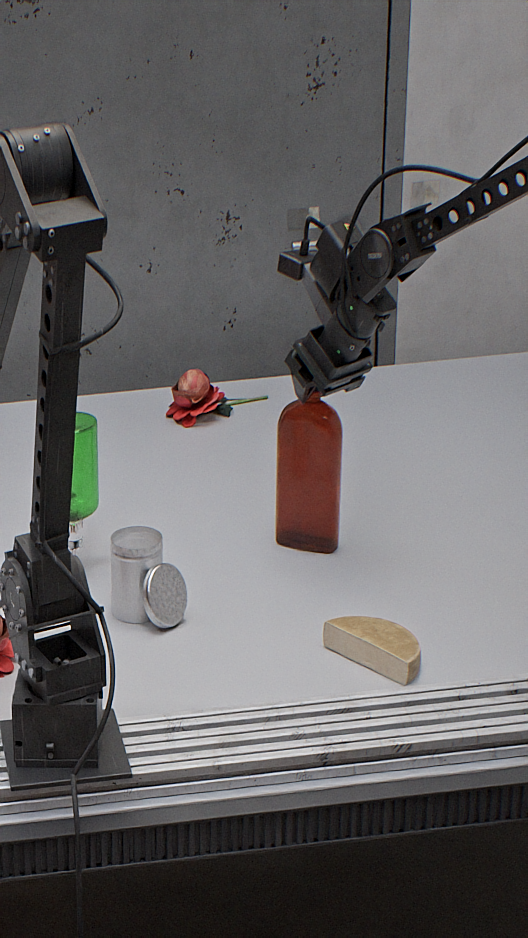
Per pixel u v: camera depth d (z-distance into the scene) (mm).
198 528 2563
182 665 2217
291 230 3114
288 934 3238
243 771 1965
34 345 3156
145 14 2952
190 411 2906
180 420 2926
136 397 3036
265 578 2411
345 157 3072
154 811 1945
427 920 3249
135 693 2164
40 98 2991
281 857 3447
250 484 2687
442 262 3157
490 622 2264
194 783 1959
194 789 1962
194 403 2912
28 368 3171
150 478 2731
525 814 1968
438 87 3037
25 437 2909
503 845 3435
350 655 2199
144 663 2227
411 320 3193
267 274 3141
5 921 3325
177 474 2738
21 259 1852
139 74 2989
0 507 2671
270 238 3116
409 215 2182
